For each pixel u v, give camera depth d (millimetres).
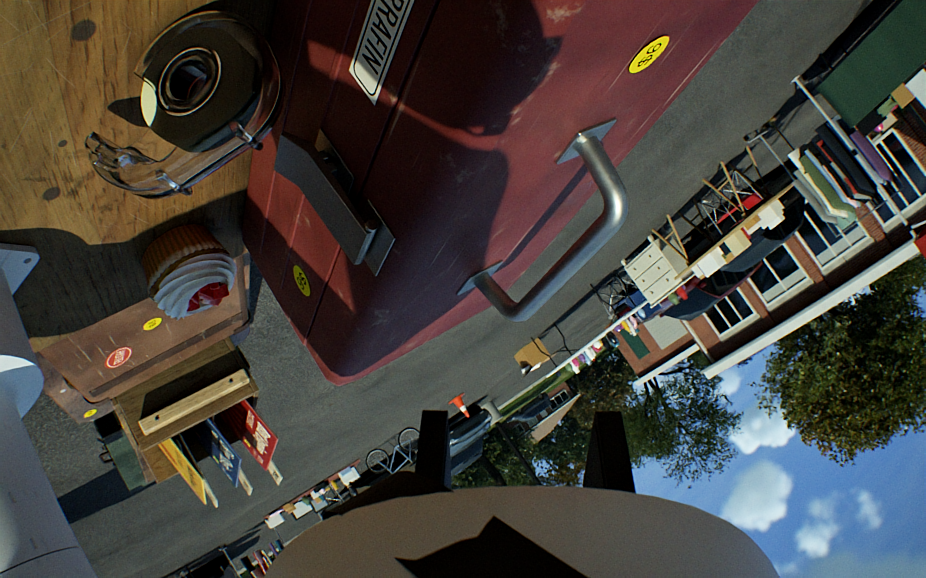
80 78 271
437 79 235
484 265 403
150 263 432
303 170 327
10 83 243
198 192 420
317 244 383
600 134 304
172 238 432
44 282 384
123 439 1634
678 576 63
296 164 327
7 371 297
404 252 310
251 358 3319
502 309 404
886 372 25682
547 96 232
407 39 239
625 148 364
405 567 65
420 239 298
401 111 261
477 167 255
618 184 298
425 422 102
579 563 63
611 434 98
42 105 268
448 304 438
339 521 77
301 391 4638
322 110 311
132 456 1814
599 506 71
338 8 267
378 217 308
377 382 6195
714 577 64
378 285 342
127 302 480
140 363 981
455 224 299
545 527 67
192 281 425
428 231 293
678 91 327
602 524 68
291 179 339
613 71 248
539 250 466
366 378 5688
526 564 62
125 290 463
